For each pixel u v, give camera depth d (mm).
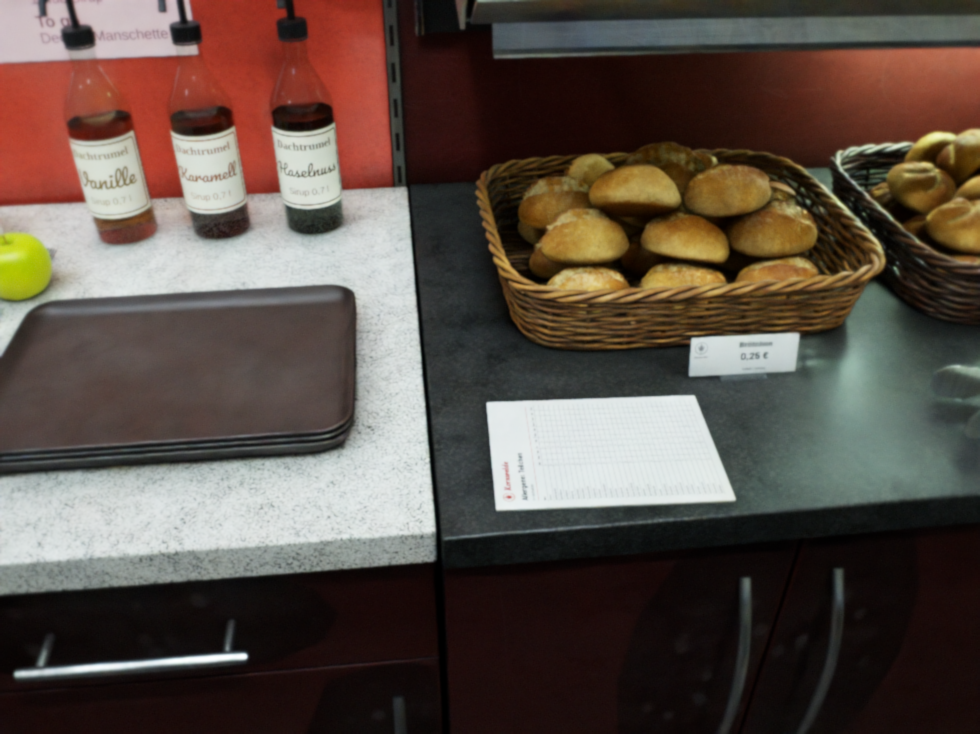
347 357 896
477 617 815
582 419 850
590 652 868
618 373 916
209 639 815
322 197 1128
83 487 775
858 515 770
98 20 1114
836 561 827
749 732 994
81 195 1252
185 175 1097
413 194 1266
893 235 1010
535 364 929
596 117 1276
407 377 909
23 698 838
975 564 856
